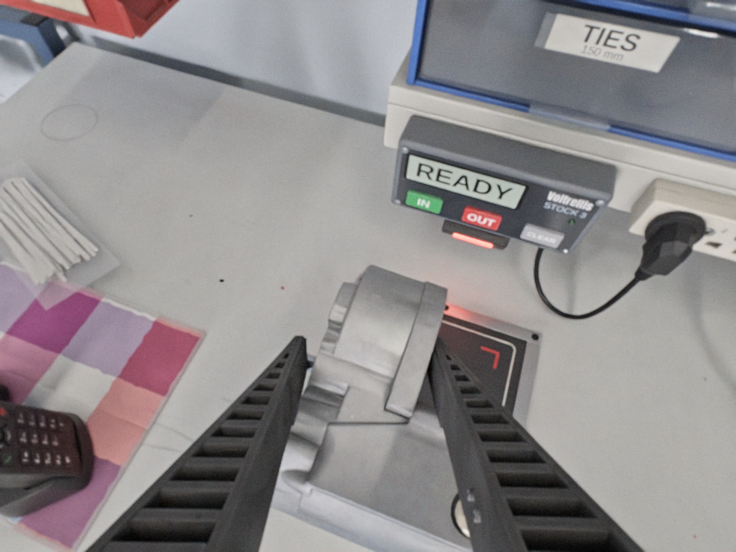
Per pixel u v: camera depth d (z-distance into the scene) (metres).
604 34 0.279
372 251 0.485
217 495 0.097
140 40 0.656
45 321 0.436
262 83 0.638
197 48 0.630
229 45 0.607
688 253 0.319
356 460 0.159
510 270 0.475
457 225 0.401
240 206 0.514
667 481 0.374
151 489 0.097
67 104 0.595
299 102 0.641
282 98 0.647
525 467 0.105
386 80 0.563
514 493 0.096
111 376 0.410
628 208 0.364
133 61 0.643
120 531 0.087
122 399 0.399
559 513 0.096
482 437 0.120
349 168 0.546
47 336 0.428
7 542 0.345
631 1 0.263
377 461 0.159
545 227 0.365
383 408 0.168
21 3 0.329
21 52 0.774
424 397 0.402
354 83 0.583
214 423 0.123
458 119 0.354
